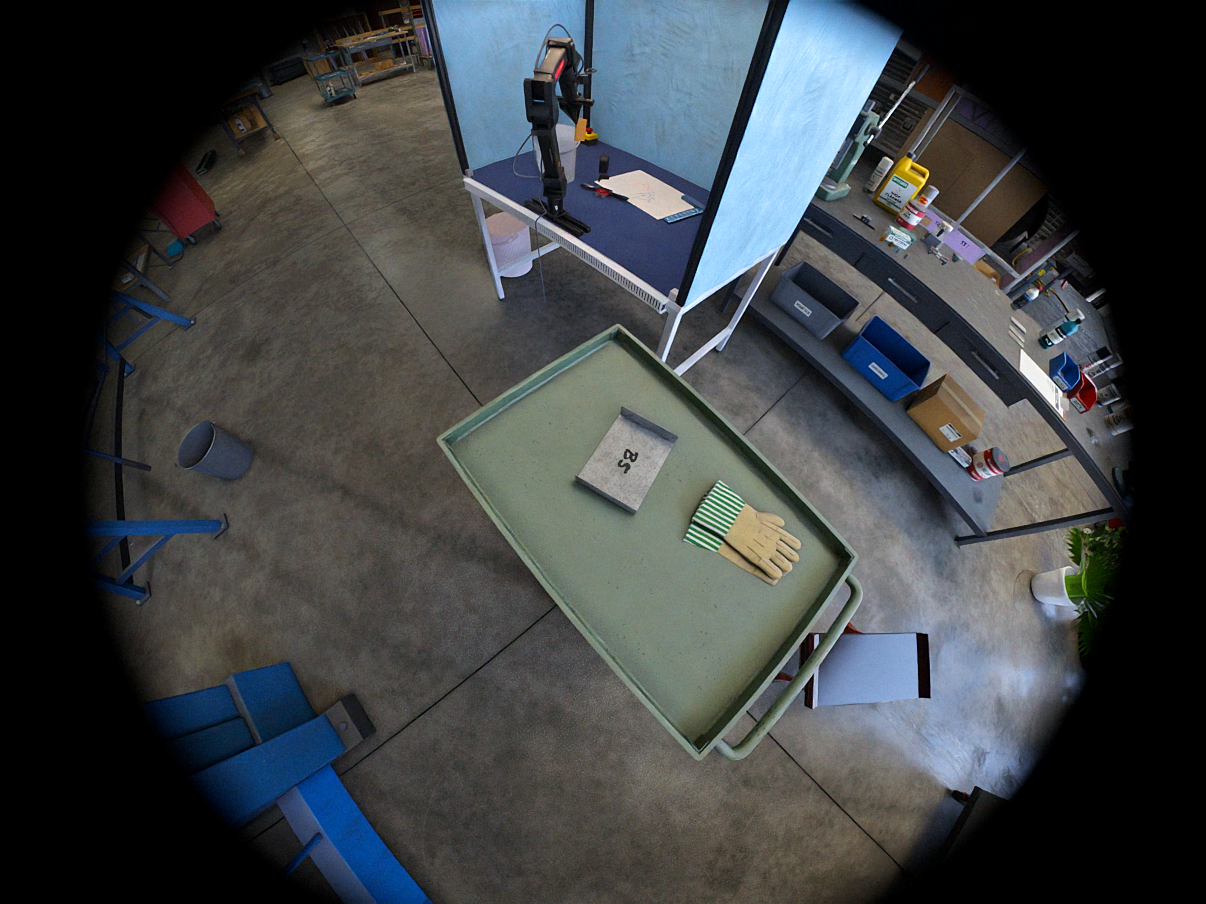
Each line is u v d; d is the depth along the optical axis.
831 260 2.510
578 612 0.576
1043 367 0.938
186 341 1.726
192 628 1.073
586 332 1.894
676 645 0.564
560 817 0.987
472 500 1.460
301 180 2.700
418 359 1.746
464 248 2.168
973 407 1.424
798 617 0.593
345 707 1.000
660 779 1.067
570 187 1.189
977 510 1.414
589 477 0.678
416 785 0.982
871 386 1.672
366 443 1.526
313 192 2.563
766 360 1.924
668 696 0.527
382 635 1.199
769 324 1.821
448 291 1.975
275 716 0.868
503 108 1.090
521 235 1.799
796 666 1.264
